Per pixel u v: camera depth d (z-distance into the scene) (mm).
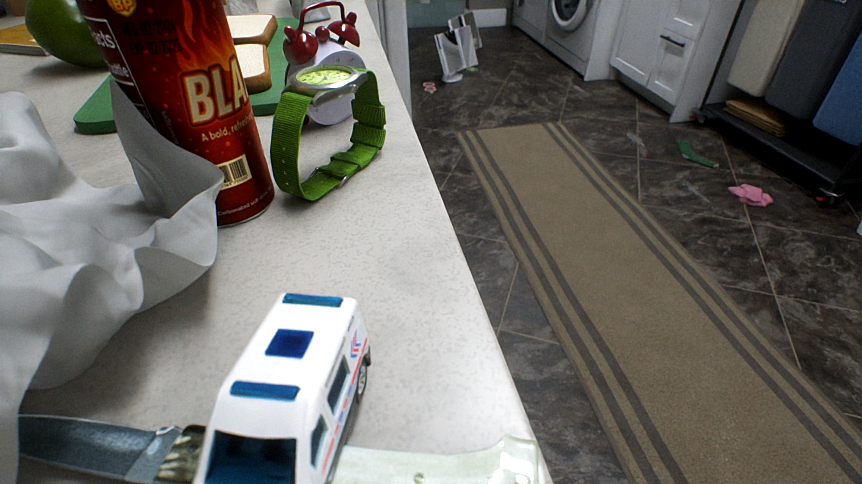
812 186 1938
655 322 1351
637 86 2769
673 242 1645
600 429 1097
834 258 1576
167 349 178
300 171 285
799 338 1307
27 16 391
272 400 112
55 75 426
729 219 1757
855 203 1837
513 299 1433
